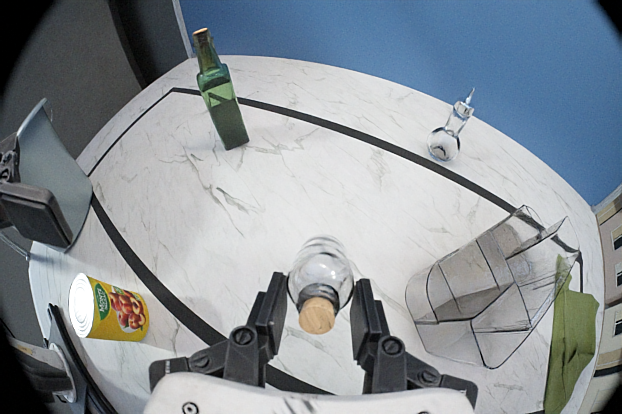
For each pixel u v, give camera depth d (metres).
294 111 0.386
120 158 0.335
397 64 0.424
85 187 0.251
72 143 0.727
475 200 0.296
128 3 0.572
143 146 0.349
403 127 0.374
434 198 0.295
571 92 0.187
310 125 0.365
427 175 0.316
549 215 0.287
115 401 0.100
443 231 0.268
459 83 0.380
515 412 0.111
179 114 0.399
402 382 0.055
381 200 0.290
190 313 0.204
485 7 0.194
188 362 0.059
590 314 0.150
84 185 0.248
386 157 0.331
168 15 0.717
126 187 0.294
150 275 0.221
